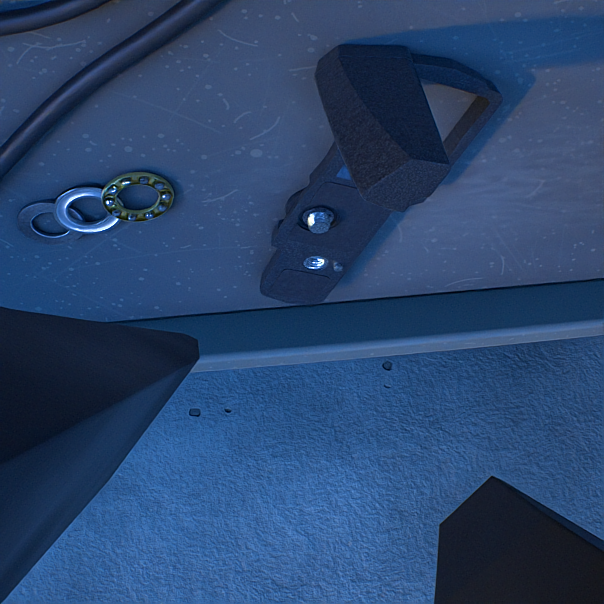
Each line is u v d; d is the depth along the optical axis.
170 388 0.065
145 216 0.247
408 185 0.173
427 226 0.264
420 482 0.305
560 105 0.223
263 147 0.233
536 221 0.264
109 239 0.261
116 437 0.051
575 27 0.200
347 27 0.200
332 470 0.313
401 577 0.277
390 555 0.284
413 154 0.168
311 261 0.268
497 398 0.329
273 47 0.204
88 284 0.279
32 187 0.240
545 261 0.281
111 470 0.071
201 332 0.293
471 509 0.092
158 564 0.289
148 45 0.194
